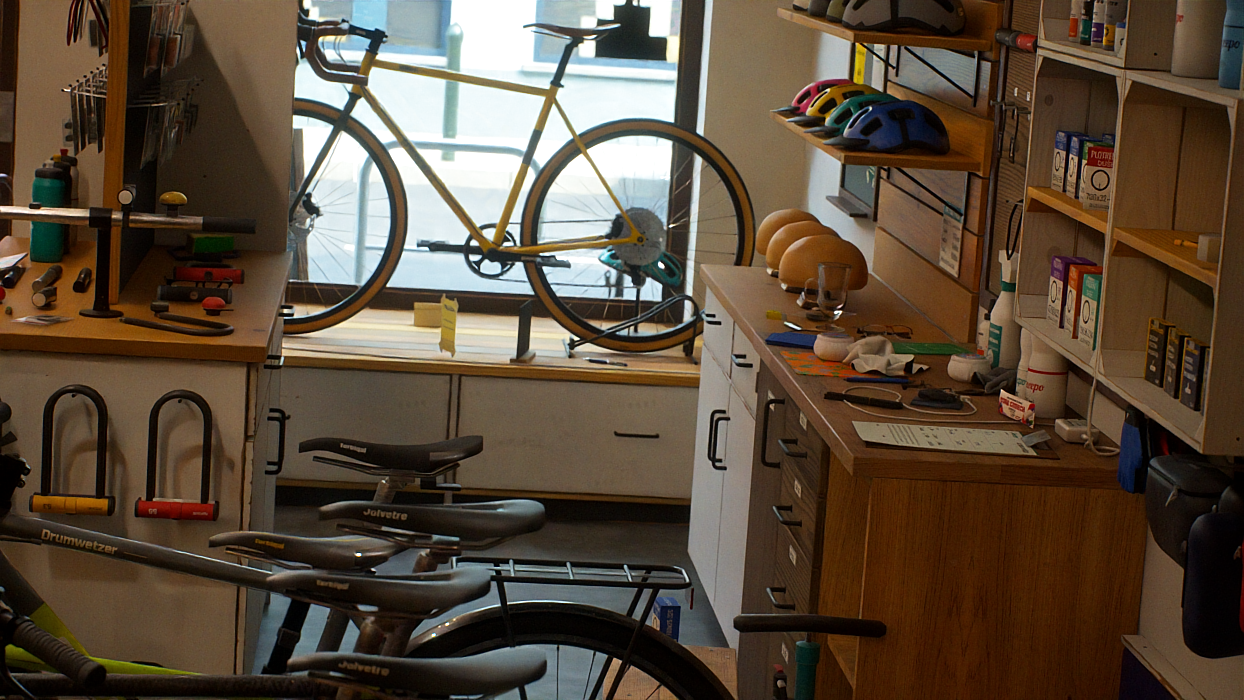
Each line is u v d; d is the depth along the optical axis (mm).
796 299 6690
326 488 8001
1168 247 3707
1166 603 4528
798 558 5221
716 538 6769
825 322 6347
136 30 5966
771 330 6172
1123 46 3913
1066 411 5155
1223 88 3583
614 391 7964
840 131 6363
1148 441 4336
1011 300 5430
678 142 8191
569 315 8247
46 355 5386
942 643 4659
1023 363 5170
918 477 4609
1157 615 4576
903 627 4649
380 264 8178
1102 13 4193
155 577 5473
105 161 5731
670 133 8184
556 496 8018
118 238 5759
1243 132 3378
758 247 7054
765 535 5664
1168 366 3806
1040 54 4405
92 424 5414
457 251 8265
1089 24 4267
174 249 6648
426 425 7936
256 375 5441
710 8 8619
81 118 5910
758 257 8716
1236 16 3557
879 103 6137
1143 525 4653
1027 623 4665
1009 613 4659
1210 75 3779
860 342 5505
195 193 6734
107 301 5630
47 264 6295
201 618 5494
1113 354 3947
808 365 5467
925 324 6421
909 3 6011
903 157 6000
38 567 5451
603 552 7702
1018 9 5721
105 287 5621
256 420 5479
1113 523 4649
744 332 6299
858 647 4649
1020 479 4623
